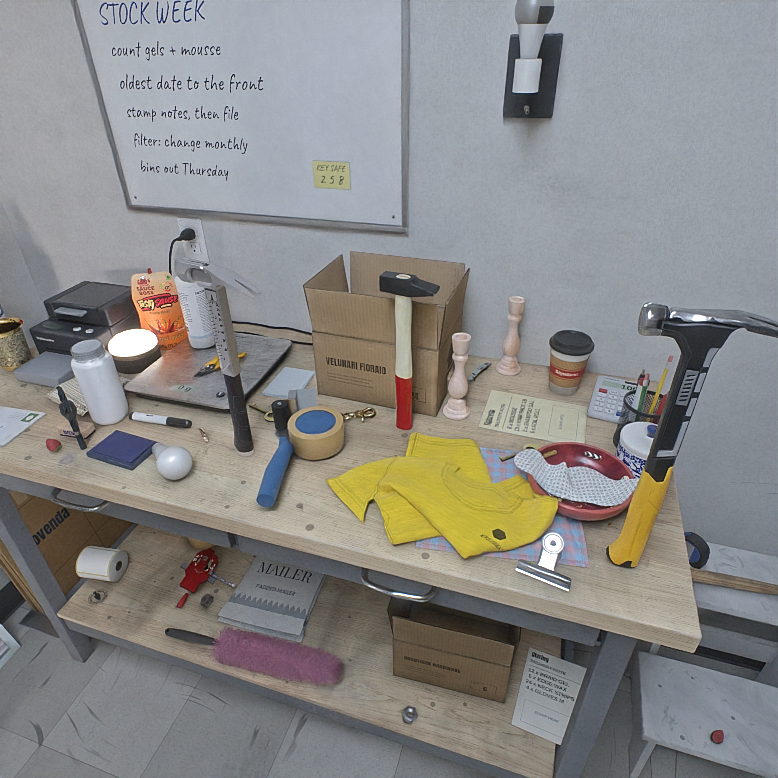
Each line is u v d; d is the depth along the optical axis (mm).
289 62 1080
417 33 995
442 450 1003
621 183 1021
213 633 1424
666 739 1190
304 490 935
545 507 826
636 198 1026
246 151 1208
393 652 1267
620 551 774
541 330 1227
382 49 1017
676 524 856
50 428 1096
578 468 922
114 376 1067
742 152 938
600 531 847
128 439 1040
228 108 1169
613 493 871
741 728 1206
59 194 1448
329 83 1078
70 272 1588
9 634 1630
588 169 1026
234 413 957
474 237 1162
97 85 1230
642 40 900
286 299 1400
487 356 1305
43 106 1321
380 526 864
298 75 1088
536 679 1307
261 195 1253
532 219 1105
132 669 1599
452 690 1290
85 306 1278
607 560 801
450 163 1097
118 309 1296
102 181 1383
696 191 990
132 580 1567
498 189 1095
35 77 1286
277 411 1045
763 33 849
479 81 1005
